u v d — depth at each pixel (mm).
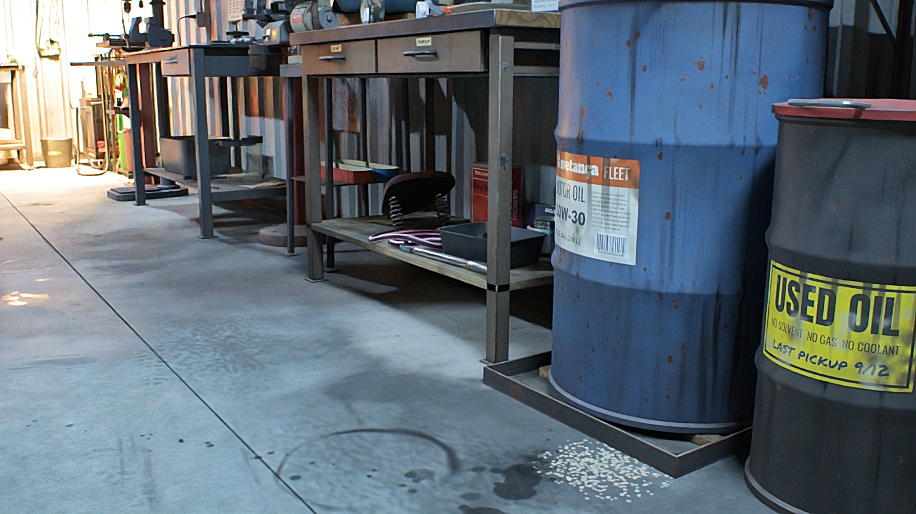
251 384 1997
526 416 1813
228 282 3016
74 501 1423
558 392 1853
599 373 1728
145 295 2826
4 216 4500
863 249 1231
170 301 2750
